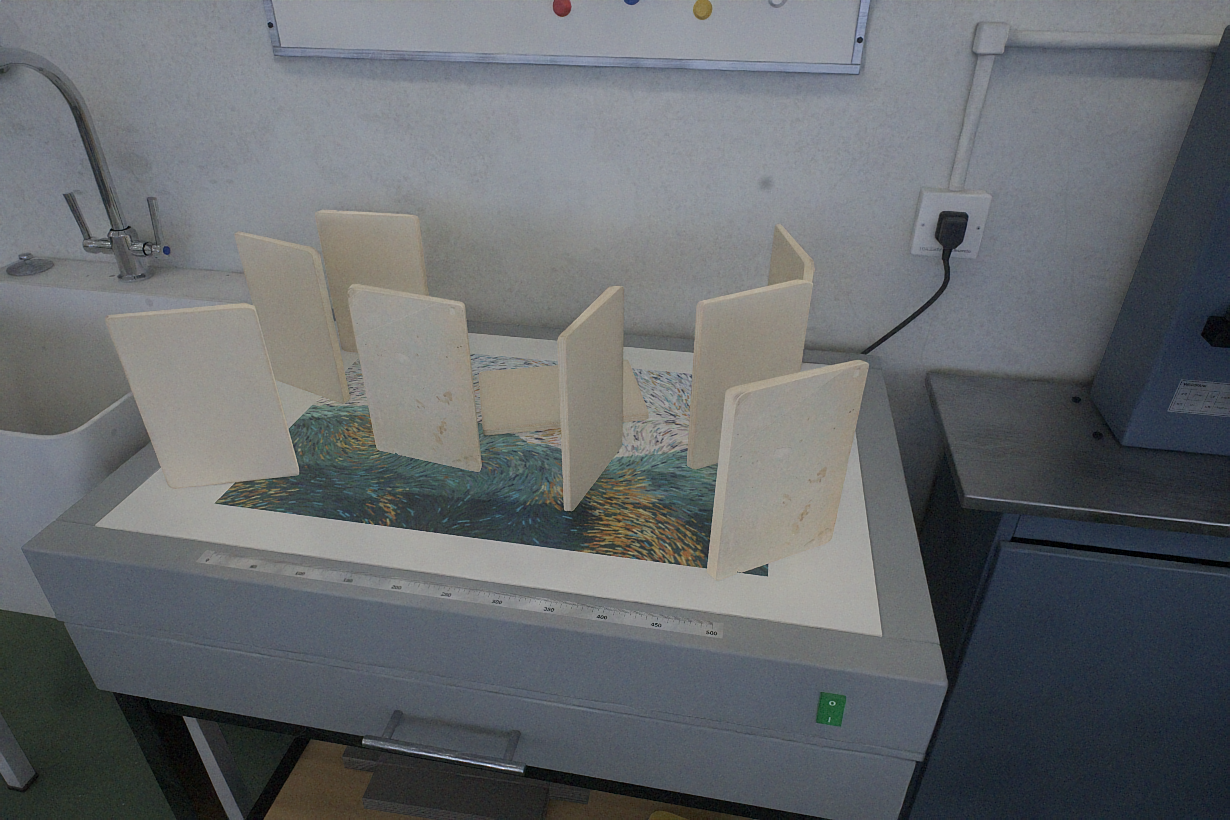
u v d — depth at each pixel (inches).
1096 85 37.65
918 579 29.95
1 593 43.17
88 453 36.46
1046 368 45.34
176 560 30.74
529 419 38.78
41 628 69.92
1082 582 36.54
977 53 36.94
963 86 38.72
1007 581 37.31
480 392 40.81
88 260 54.10
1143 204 39.94
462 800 47.12
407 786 47.87
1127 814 44.01
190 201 50.20
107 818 55.11
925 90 39.12
